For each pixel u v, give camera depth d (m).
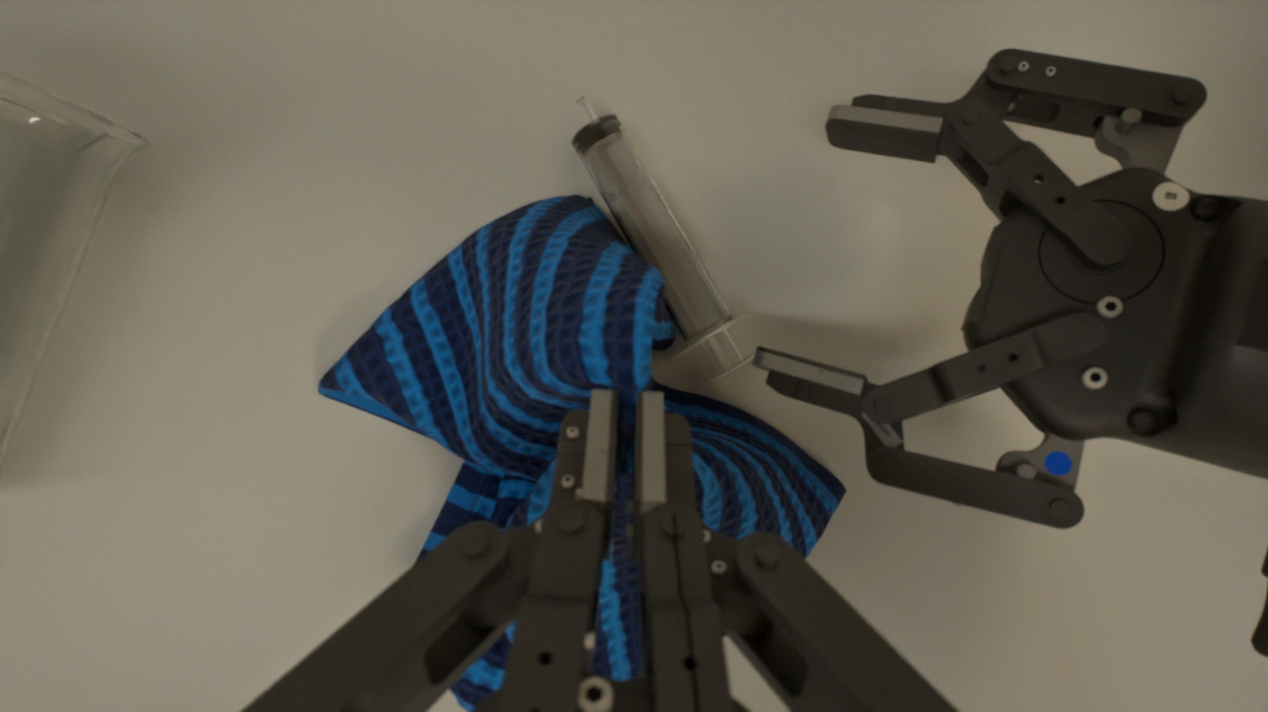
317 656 0.114
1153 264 0.195
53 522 0.233
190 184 0.250
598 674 0.232
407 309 0.249
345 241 0.258
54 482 0.234
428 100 0.268
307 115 0.260
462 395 0.242
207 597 0.239
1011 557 0.293
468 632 0.139
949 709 0.112
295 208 0.256
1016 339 0.200
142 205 0.247
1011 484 0.200
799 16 0.299
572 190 0.275
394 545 0.251
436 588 0.124
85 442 0.237
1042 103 0.228
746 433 0.263
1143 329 0.194
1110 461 0.305
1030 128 0.314
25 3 0.246
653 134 0.283
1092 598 0.298
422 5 0.271
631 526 0.153
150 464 0.240
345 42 0.264
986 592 0.289
